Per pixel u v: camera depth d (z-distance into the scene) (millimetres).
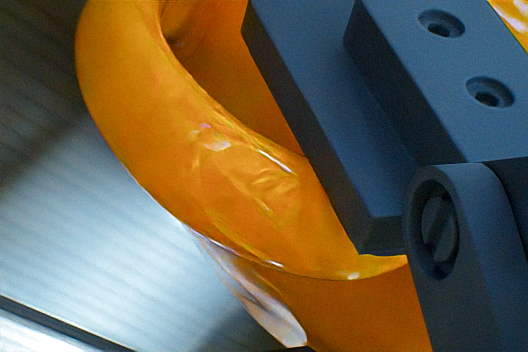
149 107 145
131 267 277
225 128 141
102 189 256
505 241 120
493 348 116
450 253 123
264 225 141
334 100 144
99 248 267
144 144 144
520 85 141
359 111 143
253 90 185
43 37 222
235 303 311
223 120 142
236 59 187
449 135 132
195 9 190
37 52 223
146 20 156
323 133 139
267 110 184
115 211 263
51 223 253
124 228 268
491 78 141
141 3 160
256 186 140
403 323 182
